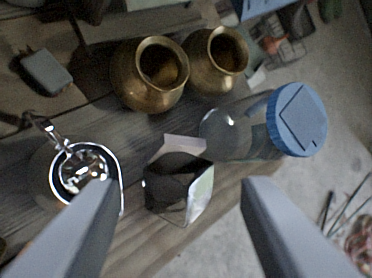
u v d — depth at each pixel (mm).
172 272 1329
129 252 439
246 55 454
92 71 445
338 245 1925
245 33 1582
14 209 375
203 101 542
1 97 382
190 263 1380
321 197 1905
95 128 437
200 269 1402
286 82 1877
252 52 1599
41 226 387
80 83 434
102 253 54
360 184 2136
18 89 393
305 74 1981
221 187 538
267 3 1111
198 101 536
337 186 2000
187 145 426
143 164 467
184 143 425
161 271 1304
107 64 458
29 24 410
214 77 449
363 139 2222
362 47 2371
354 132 2177
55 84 389
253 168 582
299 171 1834
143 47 373
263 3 1093
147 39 372
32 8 415
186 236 489
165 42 389
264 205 56
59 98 417
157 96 396
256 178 67
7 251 366
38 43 412
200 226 505
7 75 389
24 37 405
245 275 1529
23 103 394
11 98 388
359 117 2232
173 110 507
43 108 405
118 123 455
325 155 1979
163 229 470
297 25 1906
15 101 390
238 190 556
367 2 2352
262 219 53
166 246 469
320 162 1945
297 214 53
